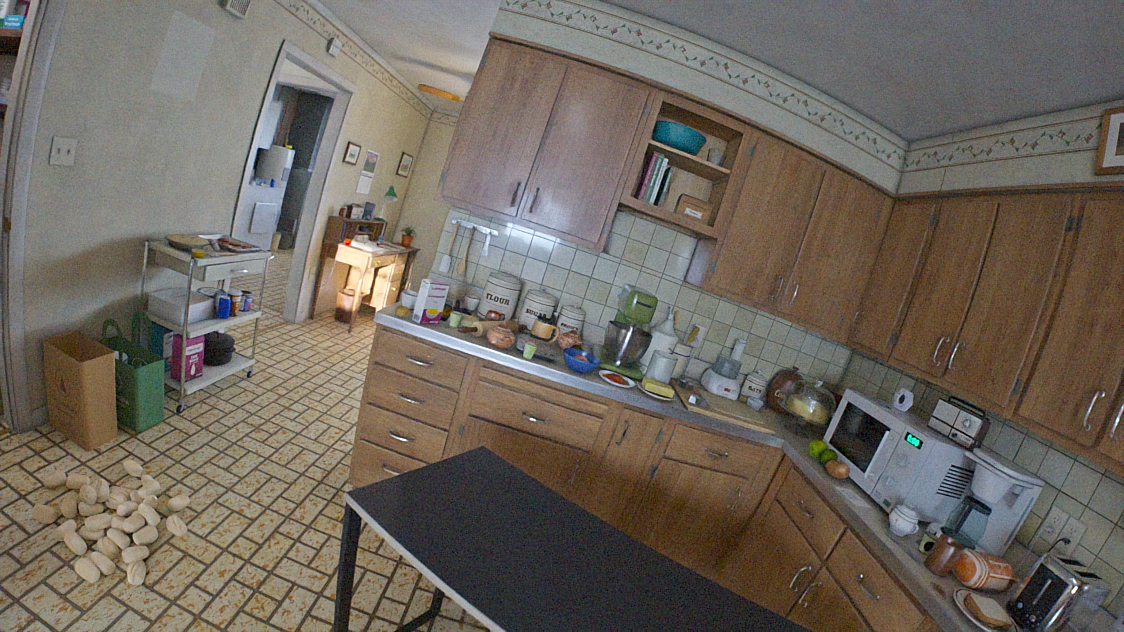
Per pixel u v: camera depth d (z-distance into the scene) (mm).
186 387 1872
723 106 1735
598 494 1805
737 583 1680
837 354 2295
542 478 1790
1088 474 832
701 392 1964
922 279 1528
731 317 2257
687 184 2119
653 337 2013
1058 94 848
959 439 1215
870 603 991
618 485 1795
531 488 1154
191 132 1765
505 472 1189
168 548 1154
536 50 1715
